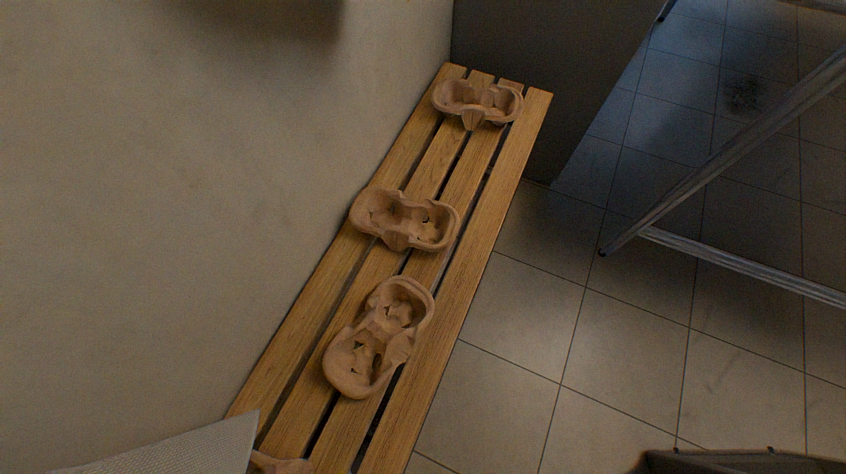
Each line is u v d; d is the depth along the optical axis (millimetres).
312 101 475
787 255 1151
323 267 660
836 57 486
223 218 403
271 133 424
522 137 796
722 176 1289
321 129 520
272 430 543
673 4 1600
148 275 339
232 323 497
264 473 513
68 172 247
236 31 327
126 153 278
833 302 884
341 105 547
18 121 213
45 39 210
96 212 274
